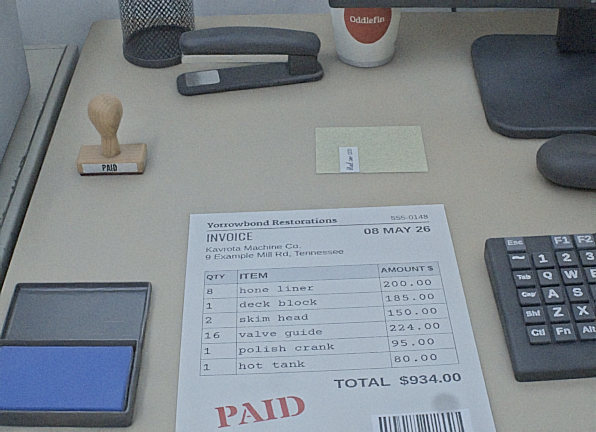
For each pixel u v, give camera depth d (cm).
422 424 70.9
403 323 79.1
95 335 78.4
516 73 105.9
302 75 107.2
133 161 94.3
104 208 91.4
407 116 102.2
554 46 110.4
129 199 92.4
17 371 73.9
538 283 79.9
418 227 88.2
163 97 106.0
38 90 113.8
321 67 108.5
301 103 104.4
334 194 92.4
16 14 106.3
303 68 106.9
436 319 79.4
